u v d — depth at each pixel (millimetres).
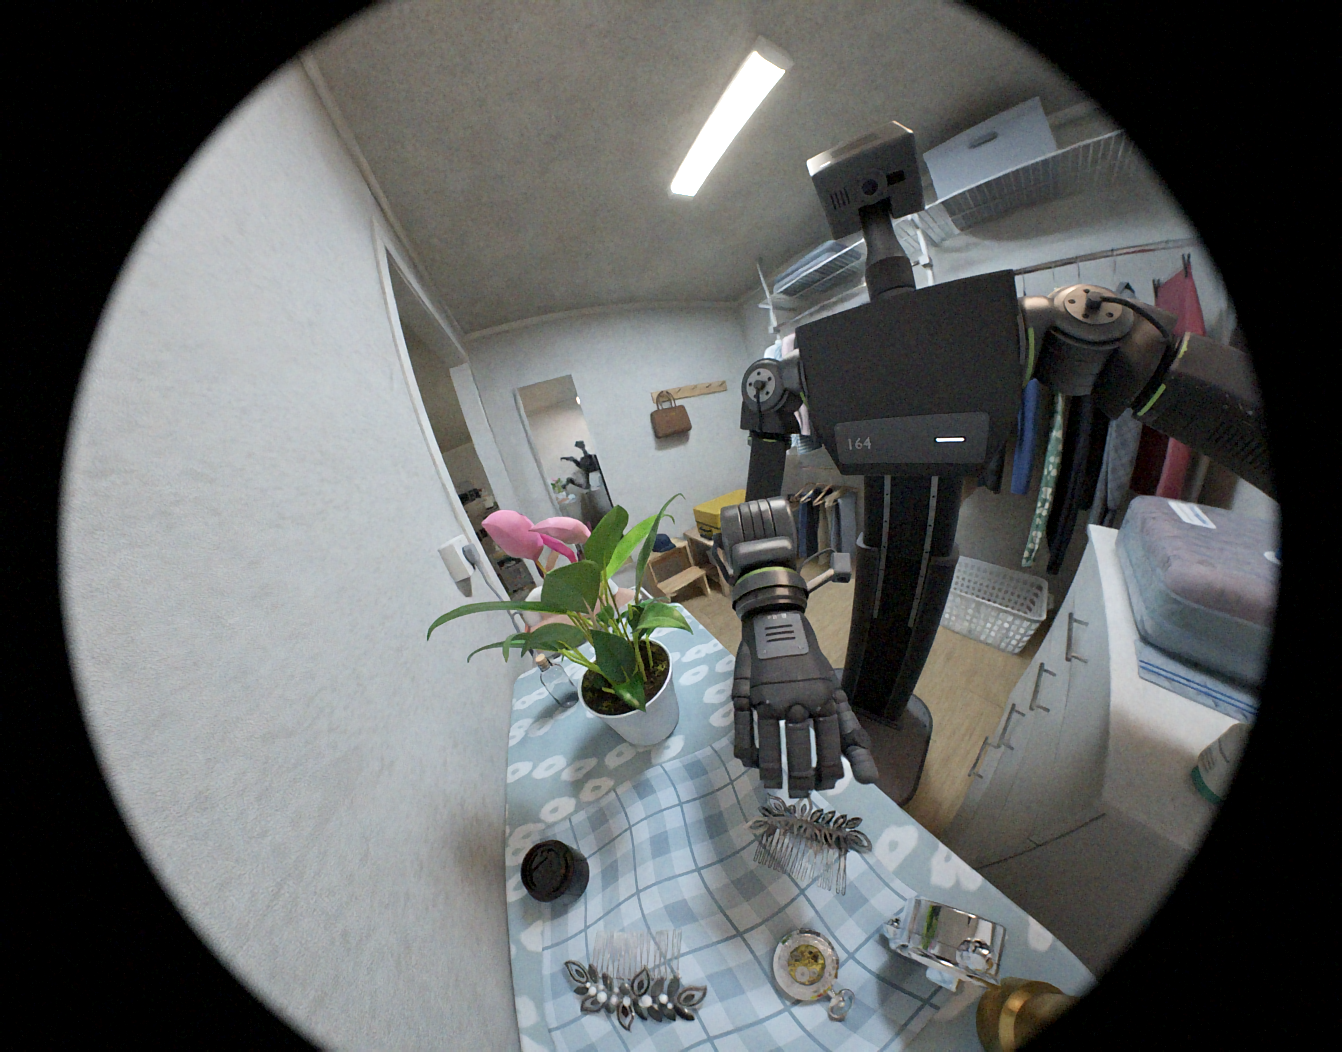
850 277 1048
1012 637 707
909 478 399
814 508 1686
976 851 195
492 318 1169
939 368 197
